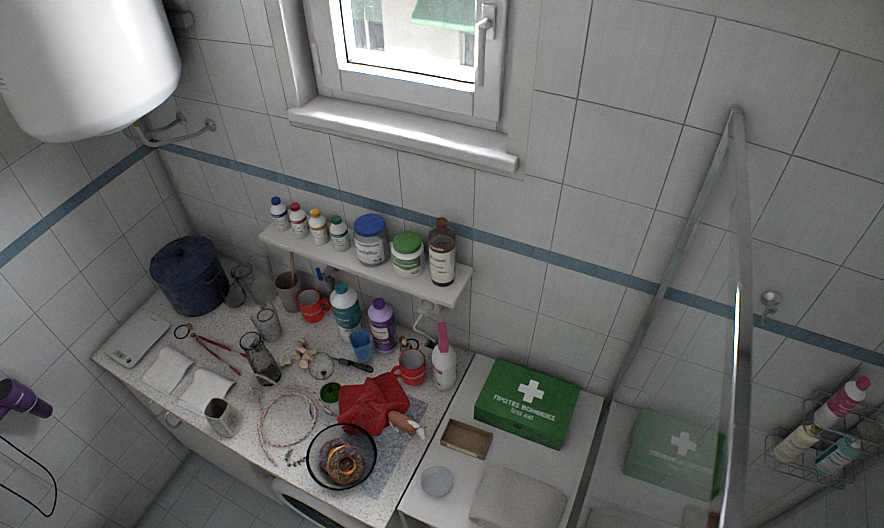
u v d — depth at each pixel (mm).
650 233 1003
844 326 928
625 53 779
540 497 1209
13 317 1242
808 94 684
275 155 1346
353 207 1356
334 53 1092
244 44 1110
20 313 1261
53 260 1332
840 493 1220
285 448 1349
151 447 1937
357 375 1530
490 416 1369
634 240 1033
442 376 1431
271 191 1470
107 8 835
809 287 910
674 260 995
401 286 1267
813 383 1070
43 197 1249
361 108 1174
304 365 1533
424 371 1486
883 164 691
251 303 1737
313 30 1096
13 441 1306
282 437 1373
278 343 1613
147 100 1002
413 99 1094
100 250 1491
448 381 1456
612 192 977
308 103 1200
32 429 1369
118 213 1522
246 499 2058
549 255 1171
